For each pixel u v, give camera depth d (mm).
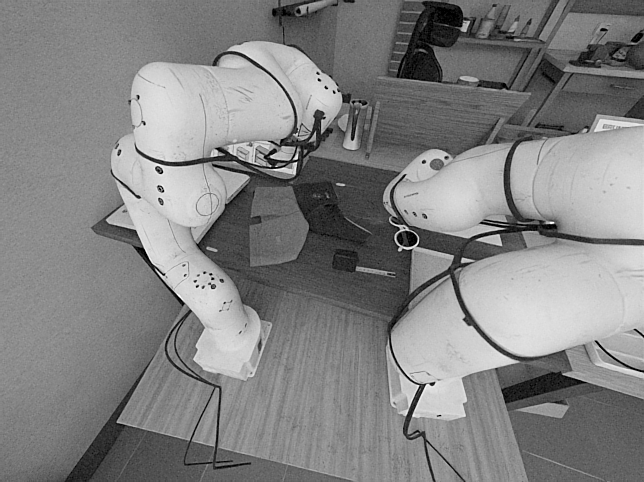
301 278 600
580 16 1994
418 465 455
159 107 205
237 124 258
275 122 297
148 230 381
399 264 635
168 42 804
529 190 220
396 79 764
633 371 455
